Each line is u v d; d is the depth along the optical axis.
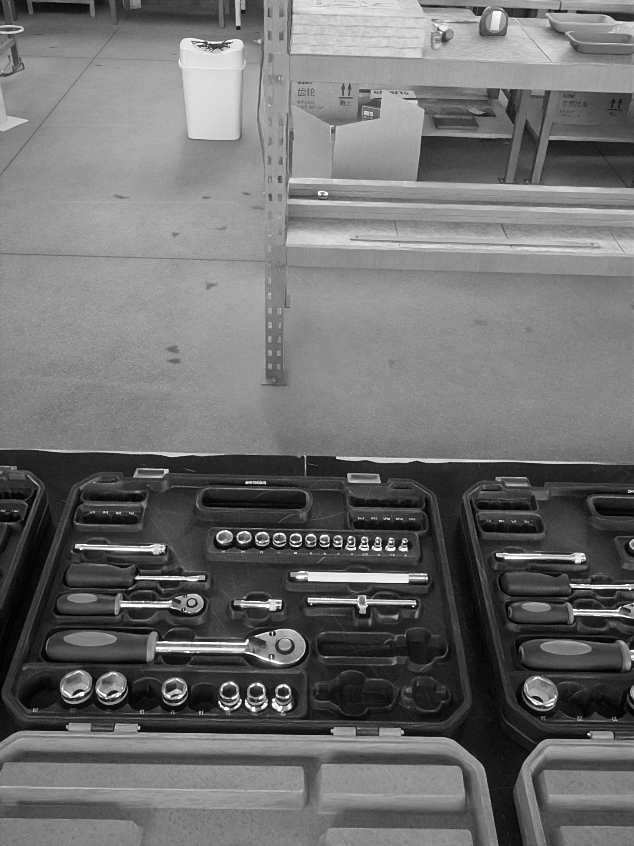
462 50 1.987
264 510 0.931
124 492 0.967
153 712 0.732
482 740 0.761
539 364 2.616
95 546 0.879
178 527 0.922
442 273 3.091
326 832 0.647
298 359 2.592
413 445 2.269
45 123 4.282
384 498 0.974
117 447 2.219
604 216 2.365
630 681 0.775
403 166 3.446
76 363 2.531
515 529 0.952
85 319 2.740
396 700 0.752
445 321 2.810
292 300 2.889
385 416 2.370
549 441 2.304
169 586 0.857
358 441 2.275
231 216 3.436
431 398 2.449
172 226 3.338
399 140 3.354
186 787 0.676
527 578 0.857
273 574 0.872
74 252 3.125
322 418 2.352
